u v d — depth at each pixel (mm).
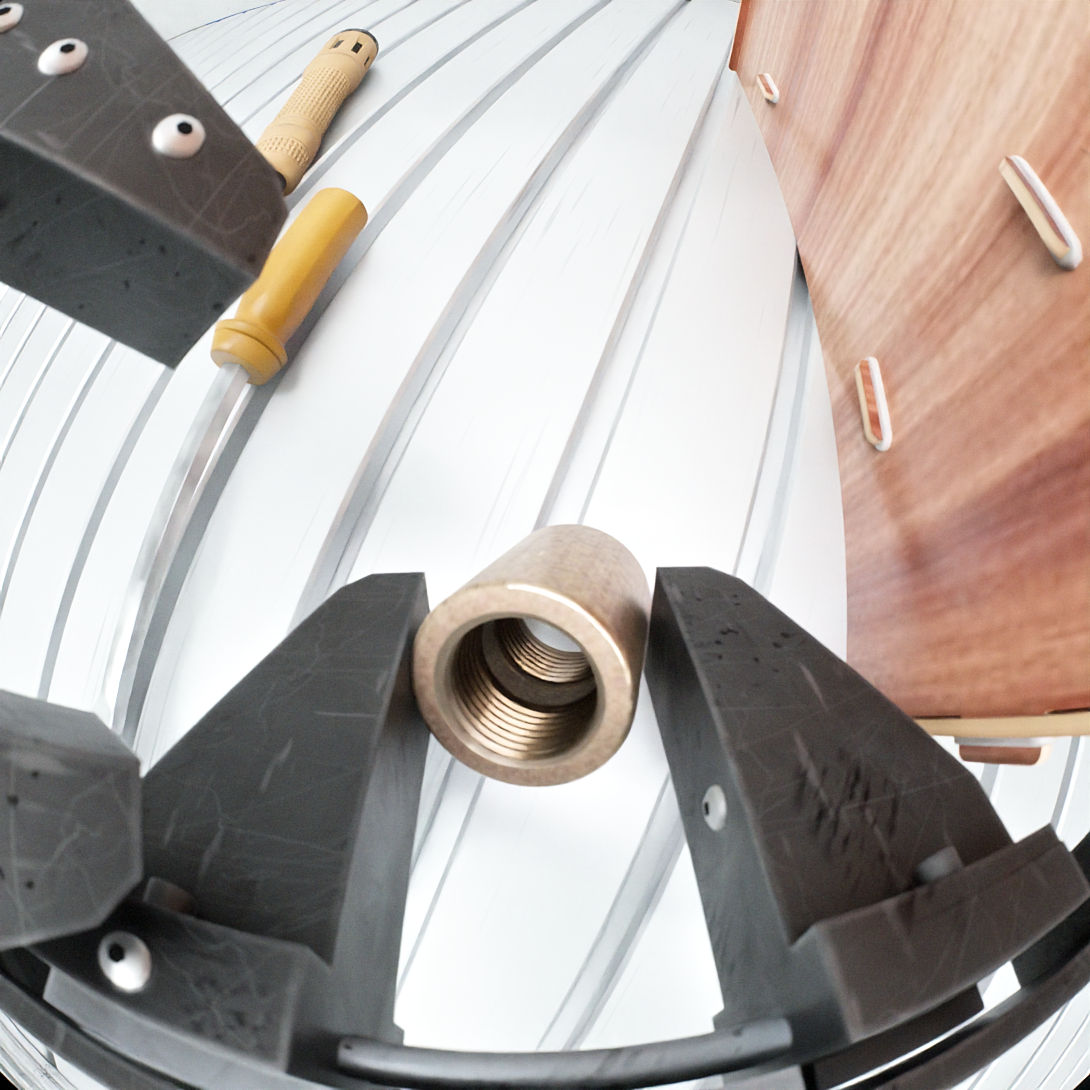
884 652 105
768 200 168
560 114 186
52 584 134
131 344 50
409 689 80
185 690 125
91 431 150
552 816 116
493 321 152
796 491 136
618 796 117
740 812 53
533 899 110
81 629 129
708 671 73
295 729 62
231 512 138
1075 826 99
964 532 79
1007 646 63
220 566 134
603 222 163
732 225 163
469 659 92
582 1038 97
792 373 159
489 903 110
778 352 148
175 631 129
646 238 161
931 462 91
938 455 89
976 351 73
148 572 117
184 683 125
